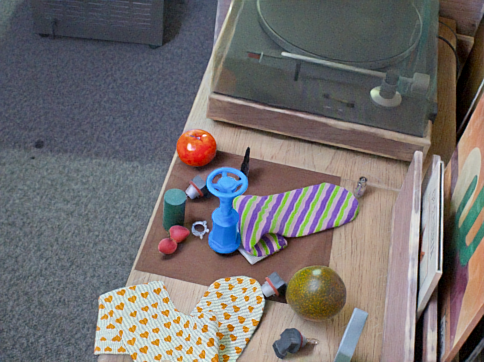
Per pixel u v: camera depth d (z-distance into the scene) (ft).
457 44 4.996
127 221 7.212
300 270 3.276
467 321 2.652
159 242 3.564
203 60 8.995
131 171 7.654
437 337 2.974
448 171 3.461
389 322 3.264
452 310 2.863
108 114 8.178
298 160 4.047
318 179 3.964
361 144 4.029
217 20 7.478
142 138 7.991
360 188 3.856
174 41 9.177
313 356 3.249
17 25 9.034
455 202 3.205
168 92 8.534
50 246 6.912
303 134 4.056
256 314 3.322
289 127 4.040
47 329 6.335
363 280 3.556
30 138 7.799
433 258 2.911
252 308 3.339
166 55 8.977
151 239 3.570
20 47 8.765
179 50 9.070
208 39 9.283
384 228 3.791
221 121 4.184
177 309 3.330
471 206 2.953
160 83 8.623
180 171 3.888
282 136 4.159
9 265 6.721
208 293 3.386
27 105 8.127
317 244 3.667
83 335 6.336
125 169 7.663
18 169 7.494
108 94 8.395
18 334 6.272
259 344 3.258
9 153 7.625
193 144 3.821
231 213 3.407
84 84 8.461
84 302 6.553
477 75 4.921
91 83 8.486
